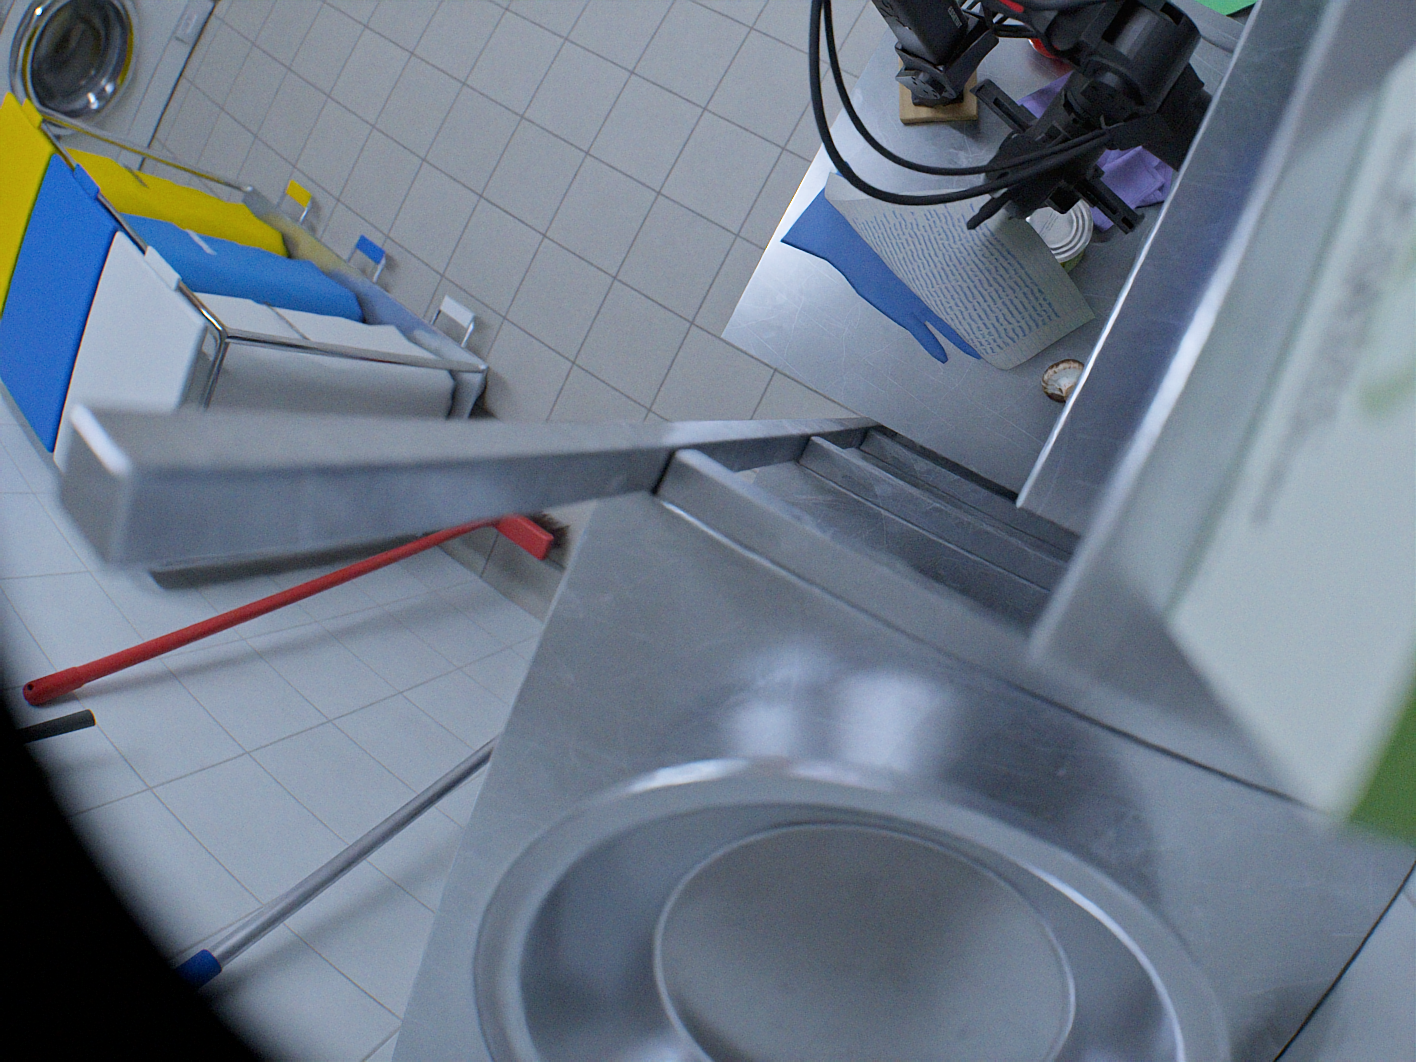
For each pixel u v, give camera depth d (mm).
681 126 1987
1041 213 926
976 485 1052
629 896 344
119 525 113
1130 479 199
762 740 407
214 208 1625
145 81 1888
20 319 960
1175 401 201
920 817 304
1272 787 403
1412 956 346
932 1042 357
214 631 922
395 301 1817
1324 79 212
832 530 444
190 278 1233
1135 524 197
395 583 1553
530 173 1973
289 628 1159
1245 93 565
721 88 2000
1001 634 417
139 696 746
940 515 736
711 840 361
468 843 392
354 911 712
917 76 910
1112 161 1014
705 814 311
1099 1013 341
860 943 369
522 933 291
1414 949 349
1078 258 966
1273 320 204
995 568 728
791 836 379
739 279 1935
